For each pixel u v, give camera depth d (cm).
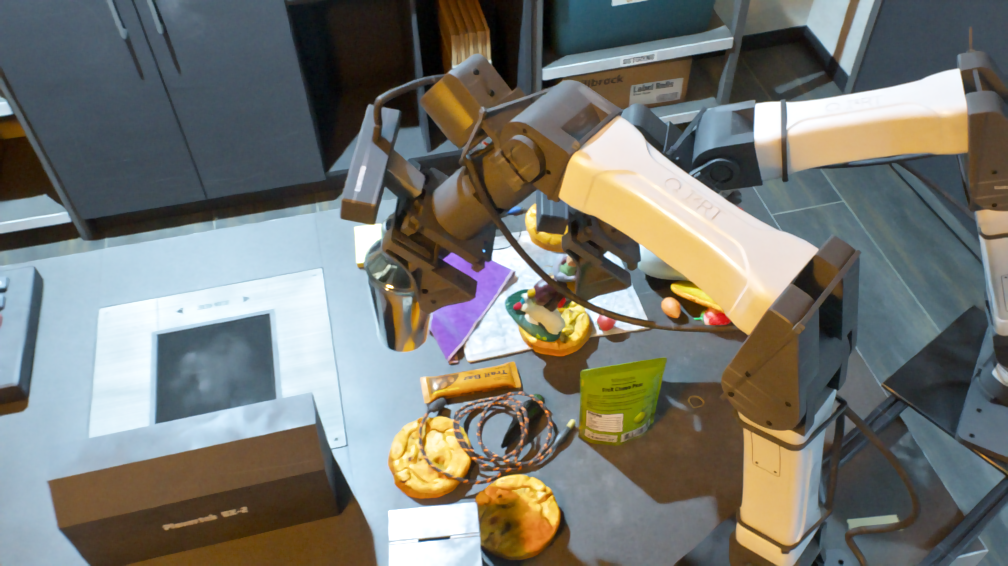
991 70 83.0
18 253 264.6
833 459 76.8
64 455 95.8
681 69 277.3
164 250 135.2
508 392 116.4
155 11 214.6
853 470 107.9
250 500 99.0
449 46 257.3
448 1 260.1
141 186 254.2
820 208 267.9
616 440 109.8
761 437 73.1
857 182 274.8
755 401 67.7
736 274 63.5
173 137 244.8
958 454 212.9
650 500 105.9
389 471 109.4
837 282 62.6
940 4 229.9
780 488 76.1
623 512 105.0
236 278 131.0
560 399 115.5
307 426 97.3
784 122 87.4
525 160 69.7
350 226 137.5
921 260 253.2
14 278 127.6
